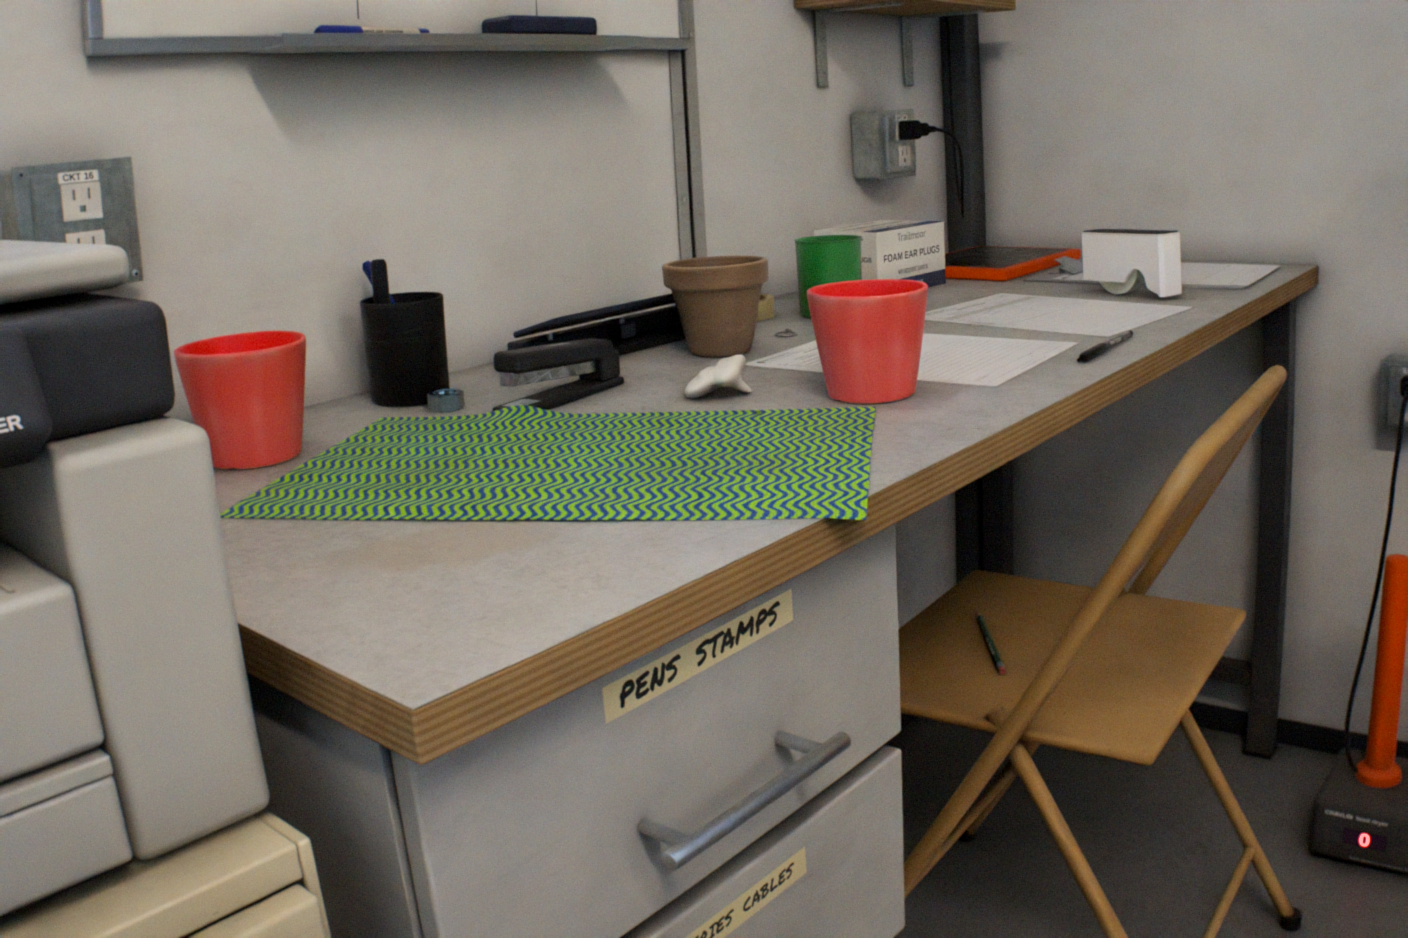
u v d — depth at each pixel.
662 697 0.687
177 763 0.521
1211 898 1.507
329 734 0.586
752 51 1.665
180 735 0.523
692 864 0.714
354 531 0.767
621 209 1.481
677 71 1.544
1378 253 1.713
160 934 0.481
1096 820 1.727
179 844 0.522
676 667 0.695
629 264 1.496
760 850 0.776
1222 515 1.916
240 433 0.910
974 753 1.958
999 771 1.894
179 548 0.524
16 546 0.534
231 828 0.551
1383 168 1.692
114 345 0.525
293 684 0.587
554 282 1.400
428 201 1.255
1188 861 1.598
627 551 0.716
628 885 0.669
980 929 1.493
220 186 1.065
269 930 0.510
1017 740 1.168
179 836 0.521
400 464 0.921
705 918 0.725
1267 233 1.813
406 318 1.115
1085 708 1.212
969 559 2.165
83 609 0.489
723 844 0.737
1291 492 1.840
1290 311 1.753
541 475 0.879
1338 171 1.733
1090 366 1.158
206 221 1.056
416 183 1.241
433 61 1.250
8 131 0.906
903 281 1.112
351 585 0.671
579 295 1.433
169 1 0.998
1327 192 1.748
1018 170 2.058
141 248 1.007
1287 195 1.786
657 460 0.907
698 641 0.710
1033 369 1.159
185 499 0.526
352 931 0.614
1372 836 1.505
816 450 0.914
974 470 0.917
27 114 0.918
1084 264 1.612
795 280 1.765
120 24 0.964
